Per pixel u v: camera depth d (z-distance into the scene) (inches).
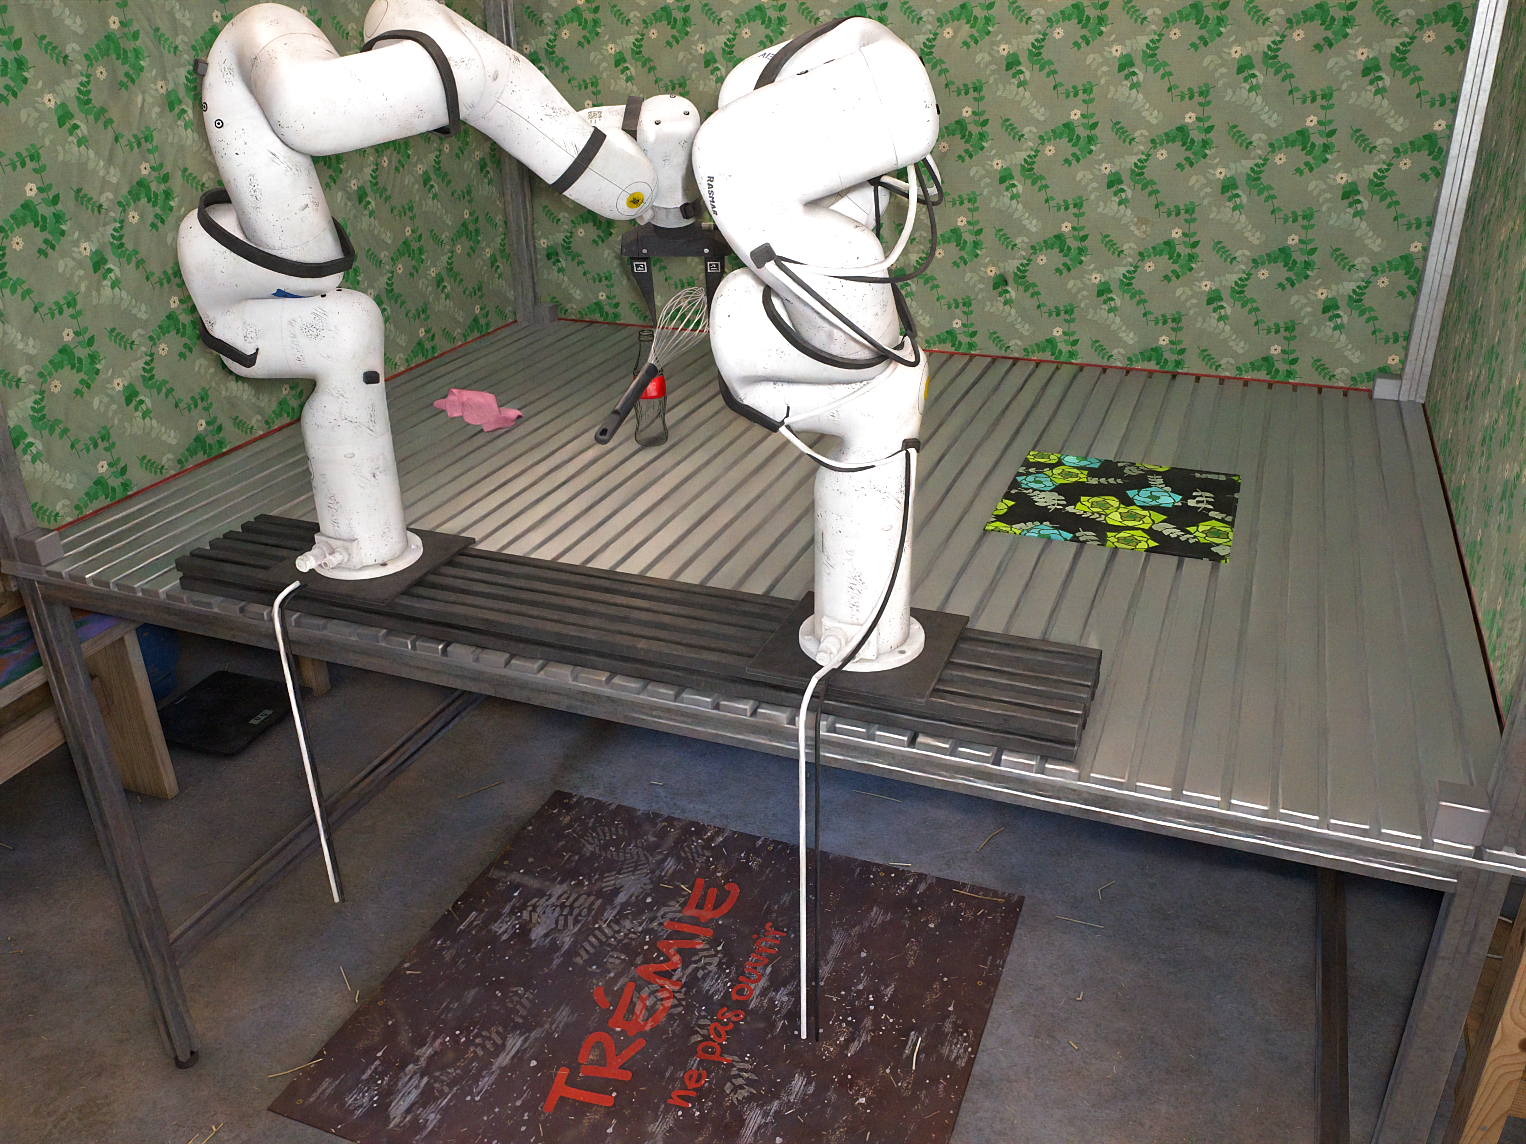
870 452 44.02
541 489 69.76
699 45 90.11
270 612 57.15
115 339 67.36
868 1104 74.99
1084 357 89.27
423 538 59.42
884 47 33.21
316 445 53.49
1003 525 63.90
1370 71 75.44
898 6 83.99
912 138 33.49
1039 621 54.65
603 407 82.78
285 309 51.27
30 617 64.30
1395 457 71.98
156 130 67.73
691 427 78.80
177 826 101.10
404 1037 80.37
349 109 42.37
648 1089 76.31
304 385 81.60
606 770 107.35
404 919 90.67
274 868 83.03
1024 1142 72.38
